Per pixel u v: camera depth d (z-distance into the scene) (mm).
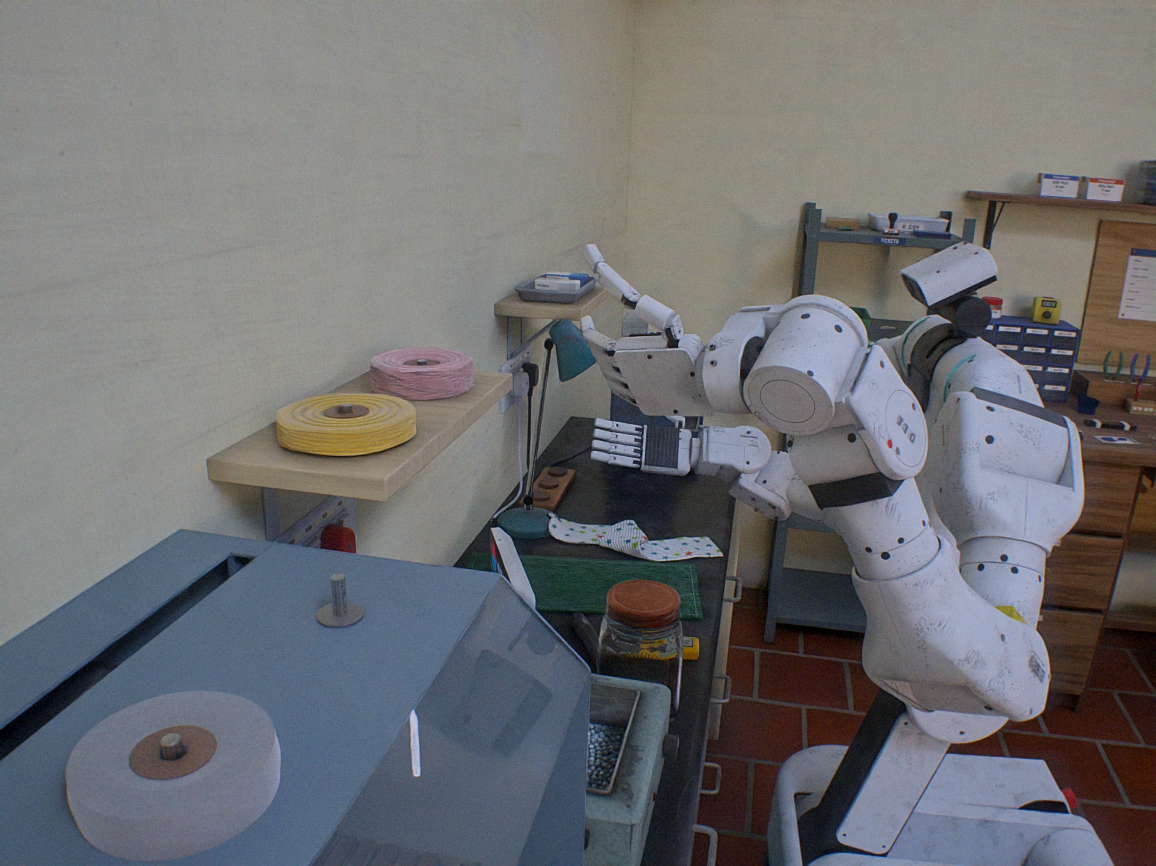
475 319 1383
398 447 761
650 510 1627
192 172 663
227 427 747
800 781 1536
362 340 993
